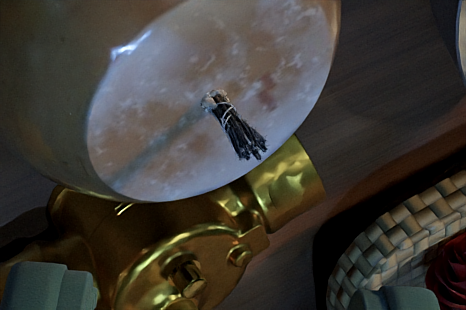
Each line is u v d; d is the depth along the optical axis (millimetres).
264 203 323
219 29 220
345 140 383
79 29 212
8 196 324
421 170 417
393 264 386
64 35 213
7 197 324
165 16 211
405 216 387
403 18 356
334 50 243
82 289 155
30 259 320
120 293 312
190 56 221
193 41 219
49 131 224
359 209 414
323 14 231
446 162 421
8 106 225
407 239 383
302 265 420
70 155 227
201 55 222
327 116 370
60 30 213
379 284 391
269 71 235
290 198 326
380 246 385
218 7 216
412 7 354
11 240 336
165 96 225
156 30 212
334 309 404
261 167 322
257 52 229
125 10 210
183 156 239
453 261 442
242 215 324
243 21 222
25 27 215
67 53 214
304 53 236
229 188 324
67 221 330
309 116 365
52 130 223
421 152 409
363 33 351
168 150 236
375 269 385
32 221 335
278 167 322
